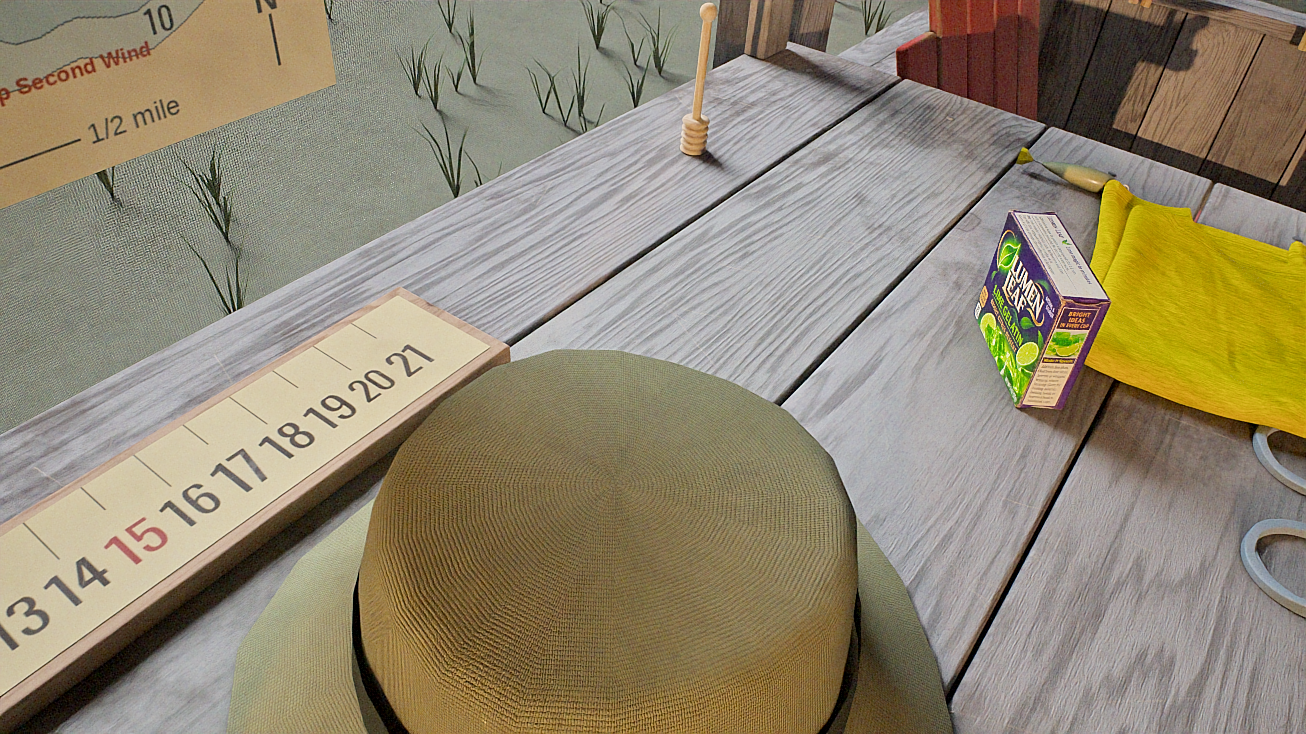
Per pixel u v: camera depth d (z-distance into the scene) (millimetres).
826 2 931
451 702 231
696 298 529
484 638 236
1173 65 1708
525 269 541
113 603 333
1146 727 333
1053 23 1806
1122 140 1835
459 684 230
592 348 487
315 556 359
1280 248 617
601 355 329
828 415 458
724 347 495
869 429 452
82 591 336
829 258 571
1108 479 434
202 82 349
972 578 384
